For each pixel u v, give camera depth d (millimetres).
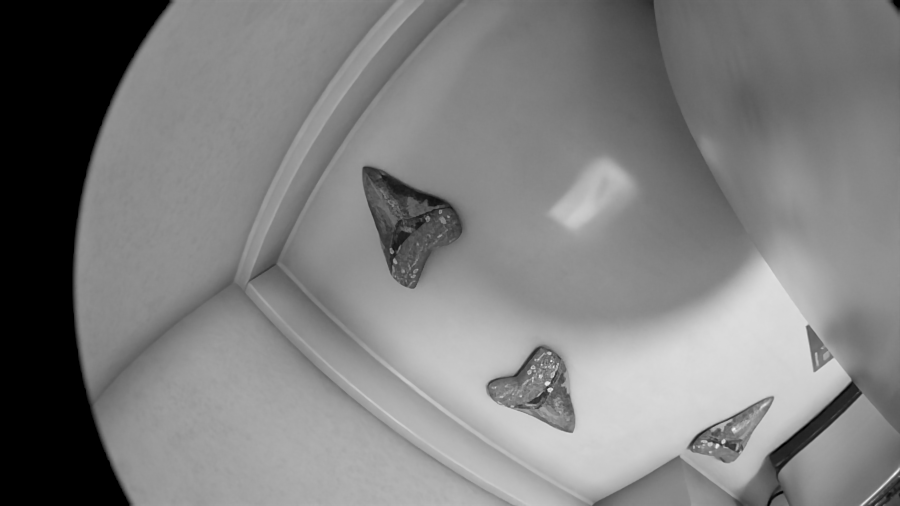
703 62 70
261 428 245
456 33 269
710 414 405
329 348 357
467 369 399
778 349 364
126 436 109
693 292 346
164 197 131
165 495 115
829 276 59
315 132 252
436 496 343
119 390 124
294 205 311
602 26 259
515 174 317
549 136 303
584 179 315
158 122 89
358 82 243
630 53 267
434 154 314
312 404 311
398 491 314
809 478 337
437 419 408
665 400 398
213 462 180
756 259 327
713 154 97
